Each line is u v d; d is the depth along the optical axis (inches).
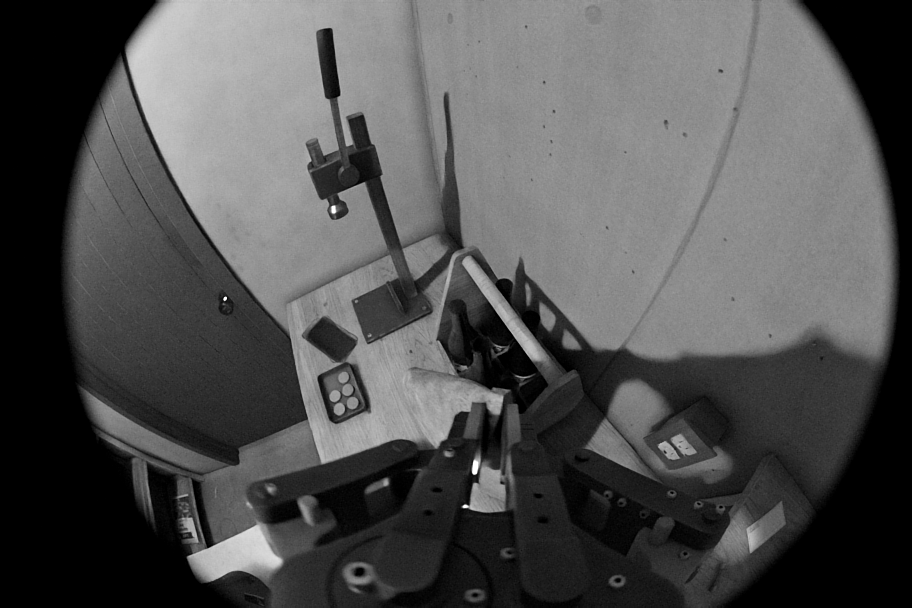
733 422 9.03
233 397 36.27
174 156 13.98
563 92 11.26
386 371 23.84
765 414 7.28
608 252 13.60
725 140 6.29
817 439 4.60
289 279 28.34
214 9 9.12
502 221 22.24
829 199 3.76
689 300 10.10
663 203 9.61
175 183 15.20
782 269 5.92
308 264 28.77
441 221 35.63
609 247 13.39
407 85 22.93
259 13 11.79
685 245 9.41
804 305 5.33
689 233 9.05
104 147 9.07
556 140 13.27
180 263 21.27
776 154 4.92
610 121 10.00
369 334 25.85
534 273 21.33
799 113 3.68
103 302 14.51
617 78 8.62
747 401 8.18
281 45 14.69
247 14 11.23
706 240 8.46
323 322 27.52
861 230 2.94
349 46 17.88
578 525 2.68
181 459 30.94
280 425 47.87
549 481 2.47
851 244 3.36
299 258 27.68
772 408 6.93
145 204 15.46
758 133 5.17
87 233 10.51
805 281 5.17
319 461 45.78
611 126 10.08
